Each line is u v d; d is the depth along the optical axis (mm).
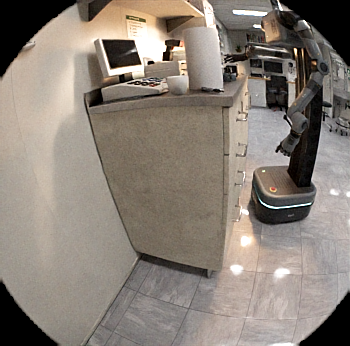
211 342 646
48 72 442
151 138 624
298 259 954
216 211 692
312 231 1104
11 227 391
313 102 848
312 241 1033
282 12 525
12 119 365
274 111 3840
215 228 740
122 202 864
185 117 544
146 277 1029
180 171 654
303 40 564
